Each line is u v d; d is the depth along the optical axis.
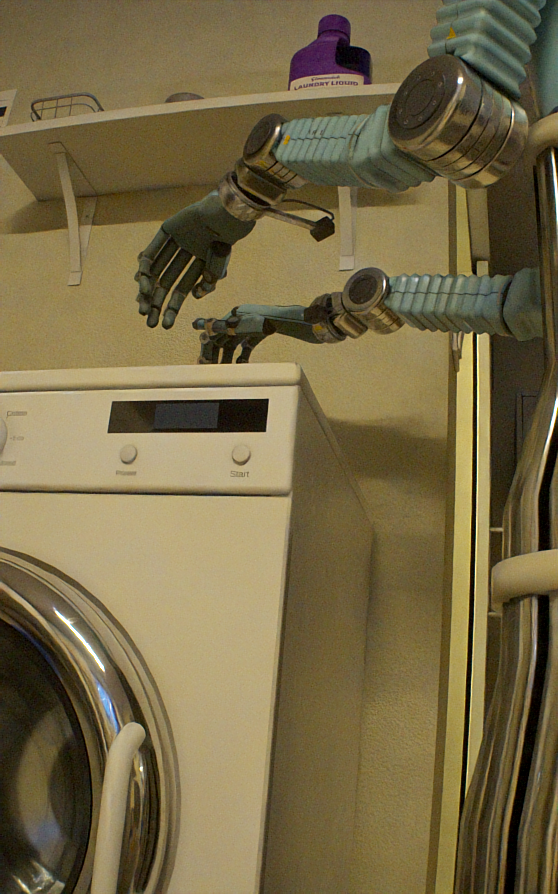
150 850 0.649
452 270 1.491
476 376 3.120
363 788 1.142
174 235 1.074
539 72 0.750
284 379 0.791
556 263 0.698
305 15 1.624
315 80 1.376
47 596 0.727
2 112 1.716
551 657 0.566
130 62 1.682
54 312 1.509
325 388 1.348
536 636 0.588
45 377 0.848
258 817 0.671
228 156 1.443
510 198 2.915
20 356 1.495
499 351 3.686
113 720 0.676
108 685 0.688
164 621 0.742
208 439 0.785
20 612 0.723
